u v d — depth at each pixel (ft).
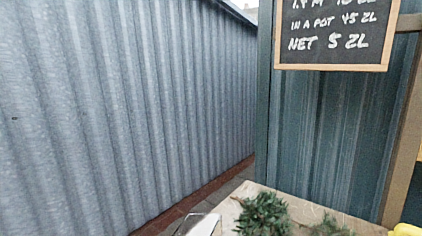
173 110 4.387
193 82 4.839
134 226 3.919
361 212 2.252
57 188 2.715
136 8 3.393
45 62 2.466
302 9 1.441
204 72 5.209
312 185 2.488
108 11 2.990
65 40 2.613
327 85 2.129
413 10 1.652
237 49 6.553
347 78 2.011
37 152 2.488
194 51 4.775
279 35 1.557
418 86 1.164
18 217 2.410
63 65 2.603
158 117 4.053
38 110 2.445
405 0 1.663
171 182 4.662
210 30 5.204
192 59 4.705
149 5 3.572
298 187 2.534
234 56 6.385
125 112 3.424
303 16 1.448
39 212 2.604
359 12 1.273
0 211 2.293
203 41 5.016
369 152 2.068
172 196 4.751
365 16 1.262
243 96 7.352
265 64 2.338
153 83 3.846
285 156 2.591
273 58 2.313
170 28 4.070
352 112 2.015
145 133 3.830
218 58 5.679
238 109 7.157
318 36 1.427
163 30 3.891
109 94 3.185
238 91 6.977
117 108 3.298
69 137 2.764
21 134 2.364
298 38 1.501
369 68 1.304
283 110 2.452
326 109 2.191
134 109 3.597
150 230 3.973
